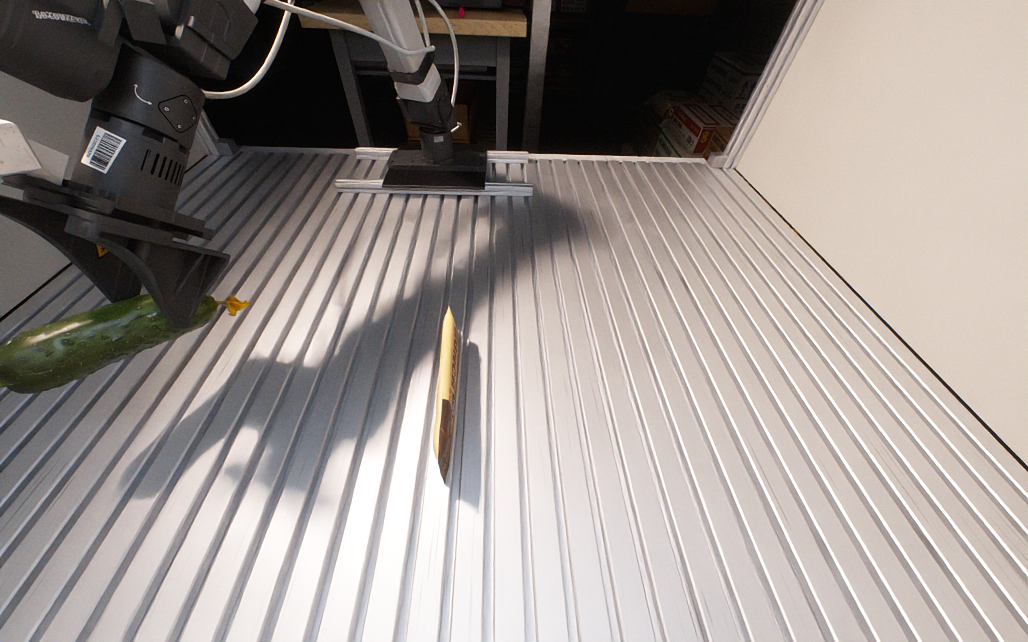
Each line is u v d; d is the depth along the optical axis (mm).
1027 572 309
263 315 474
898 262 492
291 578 288
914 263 473
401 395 411
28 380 264
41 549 295
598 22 2866
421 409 391
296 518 316
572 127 2883
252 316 472
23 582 281
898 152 493
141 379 408
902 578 302
